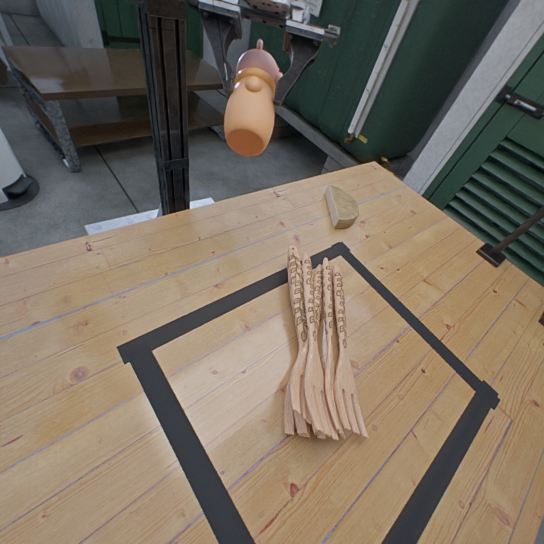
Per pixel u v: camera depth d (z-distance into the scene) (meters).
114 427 0.317
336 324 0.459
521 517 0.357
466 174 1.160
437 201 1.287
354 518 0.316
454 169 1.187
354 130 1.674
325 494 0.324
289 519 0.302
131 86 1.606
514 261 1.151
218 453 0.324
